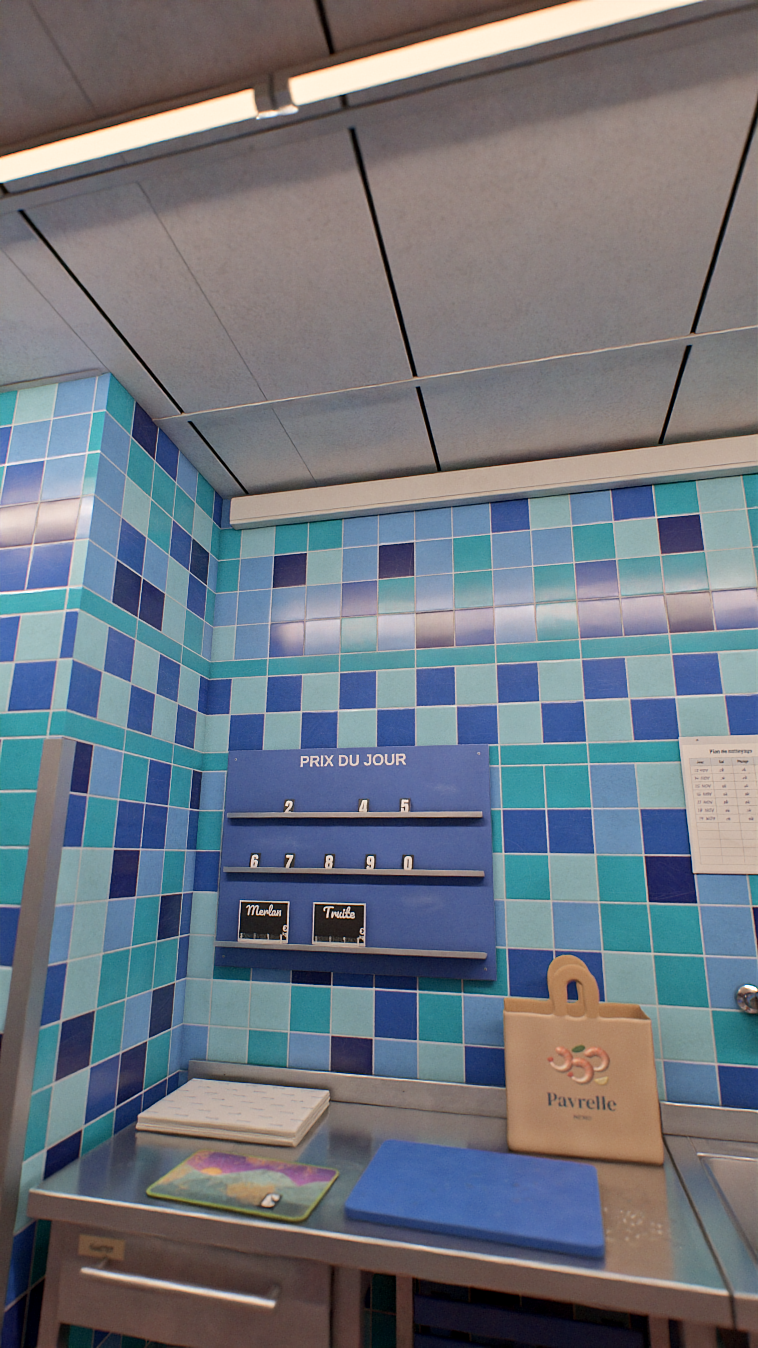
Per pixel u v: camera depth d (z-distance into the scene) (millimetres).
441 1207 1071
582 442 1800
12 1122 1160
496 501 1888
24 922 1248
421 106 995
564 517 1828
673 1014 1474
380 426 1742
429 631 1836
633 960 1518
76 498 1485
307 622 1931
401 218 1173
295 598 1960
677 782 1591
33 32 912
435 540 1902
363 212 1163
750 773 1555
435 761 1724
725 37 910
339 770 1779
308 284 1311
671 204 1143
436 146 1054
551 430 1751
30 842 1288
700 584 1696
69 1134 1298
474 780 1689
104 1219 1104
